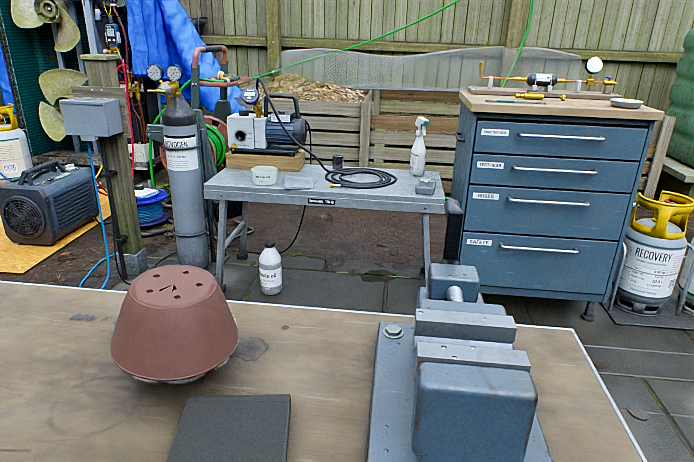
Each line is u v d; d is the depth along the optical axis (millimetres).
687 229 2985
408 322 509
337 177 2057
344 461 343
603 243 1832
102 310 514
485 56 3904
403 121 3288
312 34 4199
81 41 3455
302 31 4202
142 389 404
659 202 1857
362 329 495
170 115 1989
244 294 2116
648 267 1930
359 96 3712
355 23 4128
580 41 3989
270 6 4015
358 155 3421
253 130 2067
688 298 2029
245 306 529
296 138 2060
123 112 1930
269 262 2049
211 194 1931
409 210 1865
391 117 3286
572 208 1794
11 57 3291
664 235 1885
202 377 420
